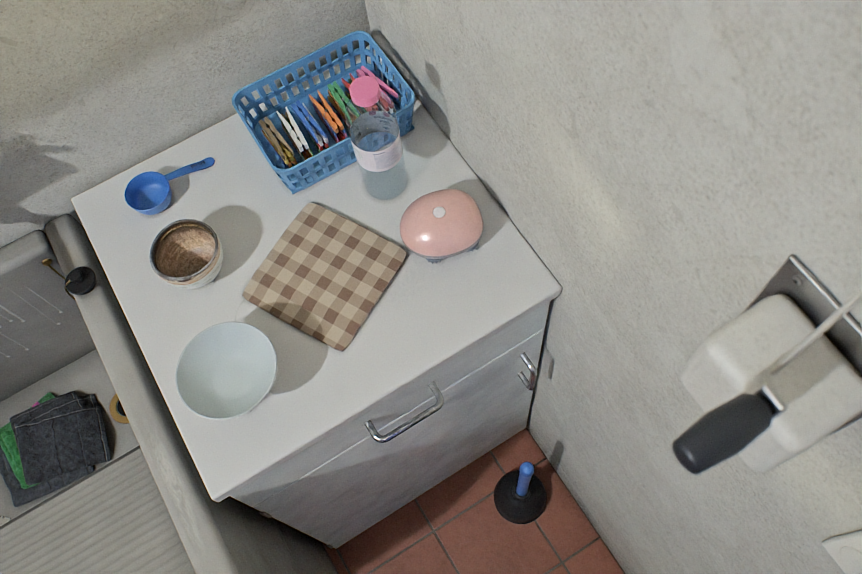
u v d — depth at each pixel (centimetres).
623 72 59.3
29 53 90.0
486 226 104.2
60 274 115.0
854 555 64.9
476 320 98.6
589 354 104.9
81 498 110.9
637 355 88.7
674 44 51.7
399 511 170.9
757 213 53.4
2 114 94.6
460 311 99.3
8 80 91.3
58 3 87.0
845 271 48.3
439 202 97.9
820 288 50.6
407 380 95.9
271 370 90.8
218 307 101.6
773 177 49.7
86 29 91.6
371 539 168.8
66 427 127.6
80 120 101.7
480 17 78.2
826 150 44.2
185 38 100.4
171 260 102.3
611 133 66.2
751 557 90.0
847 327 50.0
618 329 89.8
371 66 115.3
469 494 171.5
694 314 70.2
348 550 168.1
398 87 110.0
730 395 52.6
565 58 66.6
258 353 93.2
